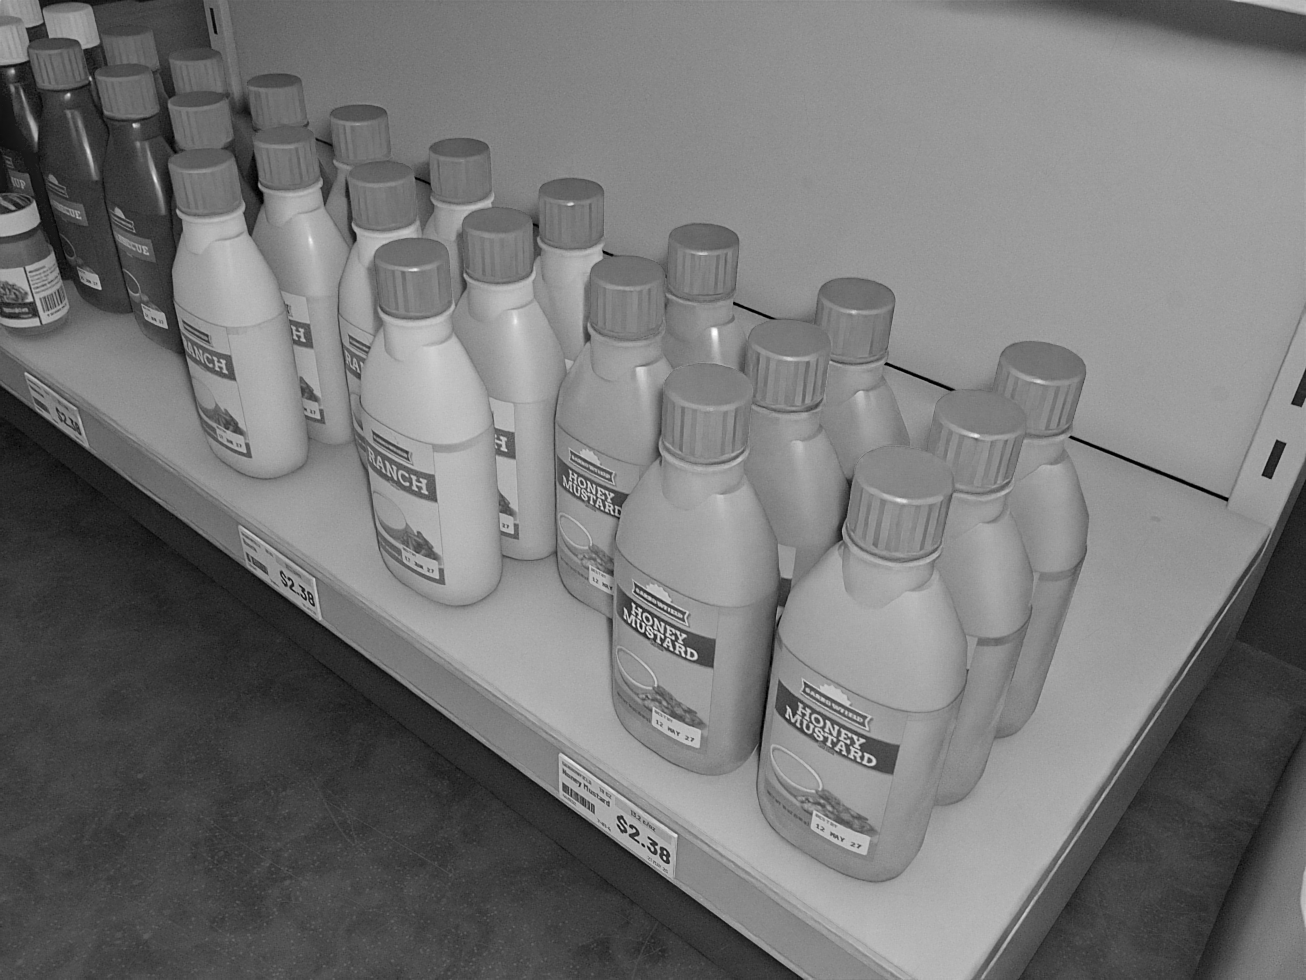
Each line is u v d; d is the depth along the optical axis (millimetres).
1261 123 611
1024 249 731
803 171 813
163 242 765
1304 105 594
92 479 896
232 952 600
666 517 461
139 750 707
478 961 601
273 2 1127
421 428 546
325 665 753
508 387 577
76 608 808
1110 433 747
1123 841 674
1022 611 453
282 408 674
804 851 490
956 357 798
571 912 626
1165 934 625
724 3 795
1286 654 798
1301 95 593
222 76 769
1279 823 475
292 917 618
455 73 1002
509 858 653
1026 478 474
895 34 724
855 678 423
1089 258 706
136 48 801
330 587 627
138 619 801
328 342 684
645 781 523
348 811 675
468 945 608
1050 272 726
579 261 599
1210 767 722
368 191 592
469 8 957
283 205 651
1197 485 724
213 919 615
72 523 885
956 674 419
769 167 831
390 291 521
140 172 744
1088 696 575
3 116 835
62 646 777
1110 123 662
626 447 537
